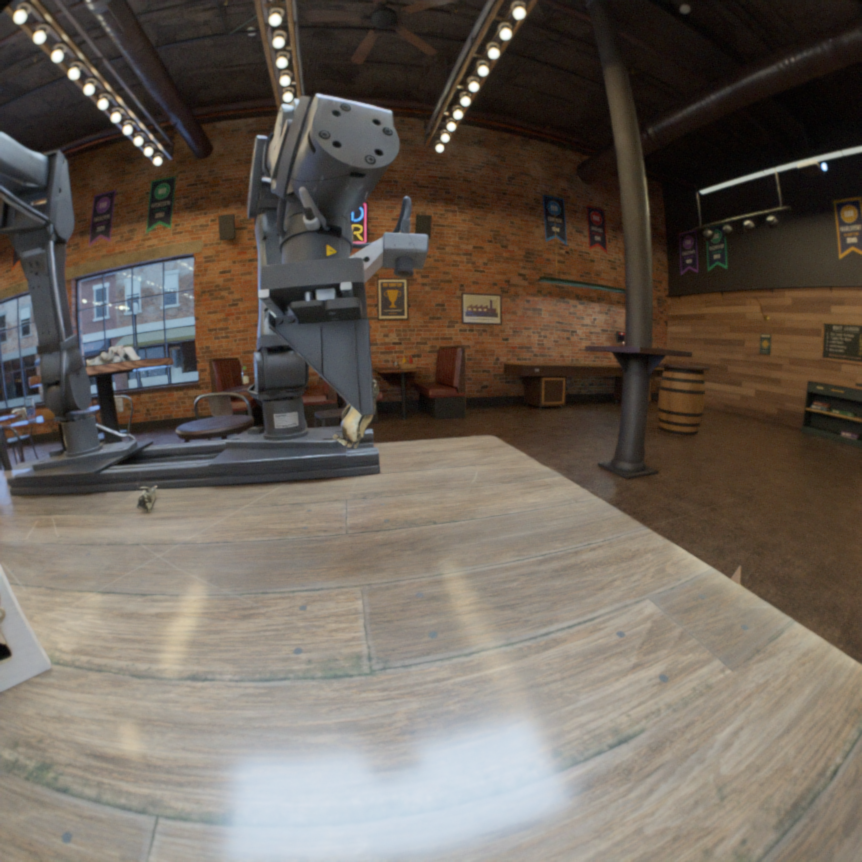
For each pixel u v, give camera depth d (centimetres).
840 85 156.2
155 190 422.3
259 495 40.1
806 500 192.9
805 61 121.7
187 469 41.2
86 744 8.3
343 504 38.1
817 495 197.6
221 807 8.1
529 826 8.3
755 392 540.1
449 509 36.8
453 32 293.0
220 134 428.4
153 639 16.3
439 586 24.1
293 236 23.2
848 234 290.3
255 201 40.0
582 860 6.6
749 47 189.3
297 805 8.9
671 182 572.5
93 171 368.9
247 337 537.1
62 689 10.5
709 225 416.4
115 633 15.8
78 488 37.0
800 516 172.1
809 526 157.7
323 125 16.2
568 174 601.9
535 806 9.1
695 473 271.8
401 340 605.7
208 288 498.8
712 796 7.4
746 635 15.4
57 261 29.7
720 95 237.1
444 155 539.4
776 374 489.1
